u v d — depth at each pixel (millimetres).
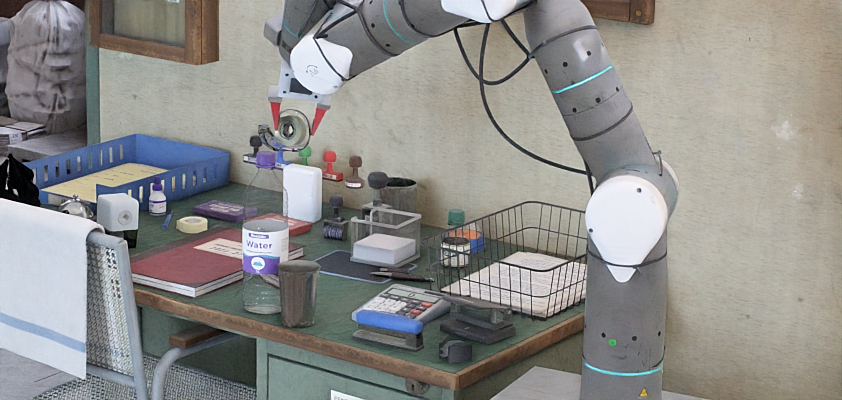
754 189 3757
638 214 3035
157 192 4207
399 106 4197
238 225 4159
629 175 3066
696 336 3891
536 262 3913
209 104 4502
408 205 4117
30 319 3765
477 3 3061
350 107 4273
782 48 3669
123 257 3607
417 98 4167
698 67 3776
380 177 3993
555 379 3429
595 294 3109
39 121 7884
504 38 4014
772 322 3789
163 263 3825
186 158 4518
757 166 3744
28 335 3775
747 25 3701
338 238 4068
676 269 3888
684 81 3799
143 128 4634
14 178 4002
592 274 3109
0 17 8183
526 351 3517
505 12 3053
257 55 4394
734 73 3735
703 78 3774
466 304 3491
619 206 3039
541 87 3986
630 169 3099
